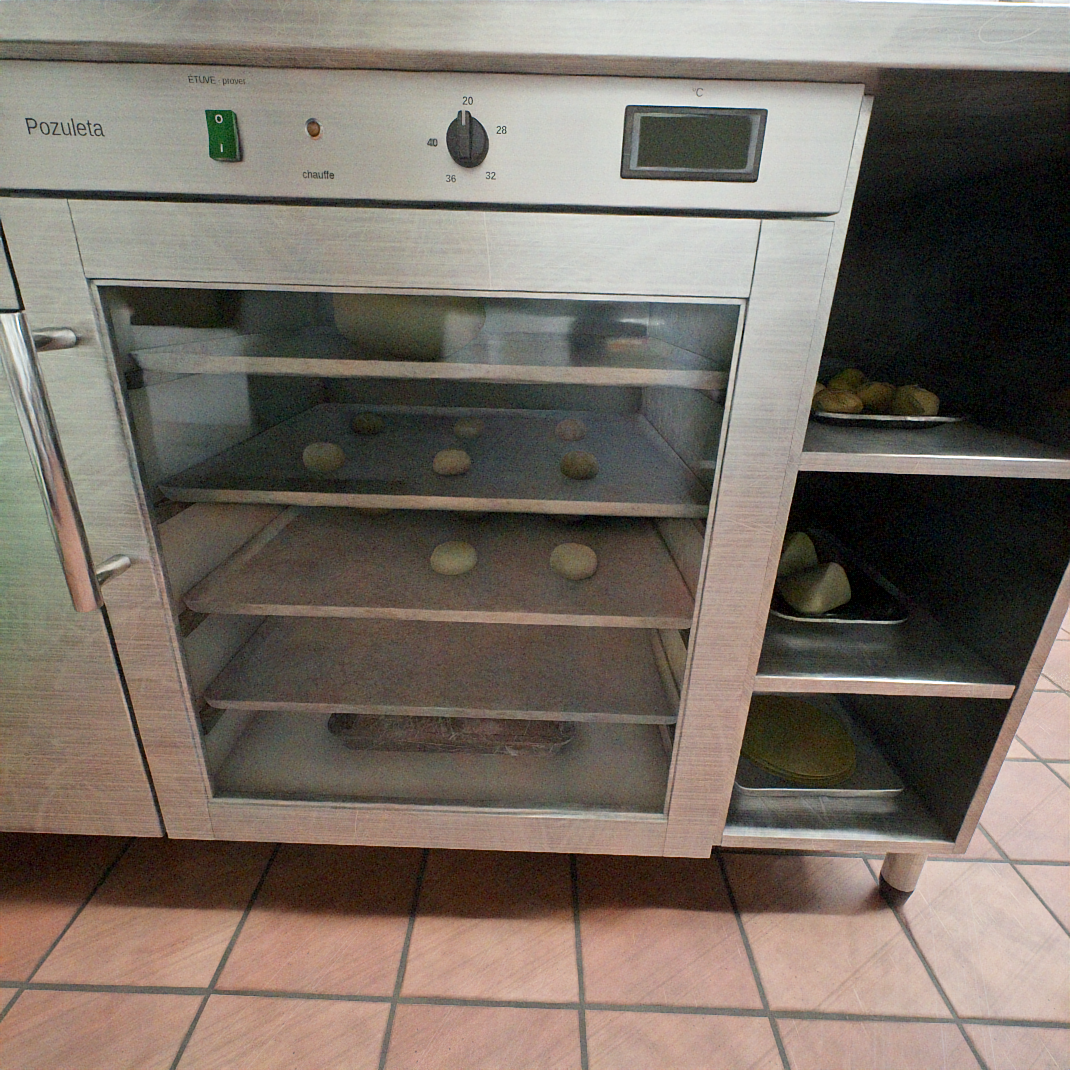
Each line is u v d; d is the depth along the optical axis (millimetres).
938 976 694
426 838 684
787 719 875
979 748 668
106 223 451
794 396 490
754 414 496
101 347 486
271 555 798
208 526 709
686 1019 646
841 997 670
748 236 446
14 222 452
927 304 784
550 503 598
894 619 706
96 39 384
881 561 867
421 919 739
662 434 891
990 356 672
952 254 739
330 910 747
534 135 424
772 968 697
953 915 764
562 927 735
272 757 775
